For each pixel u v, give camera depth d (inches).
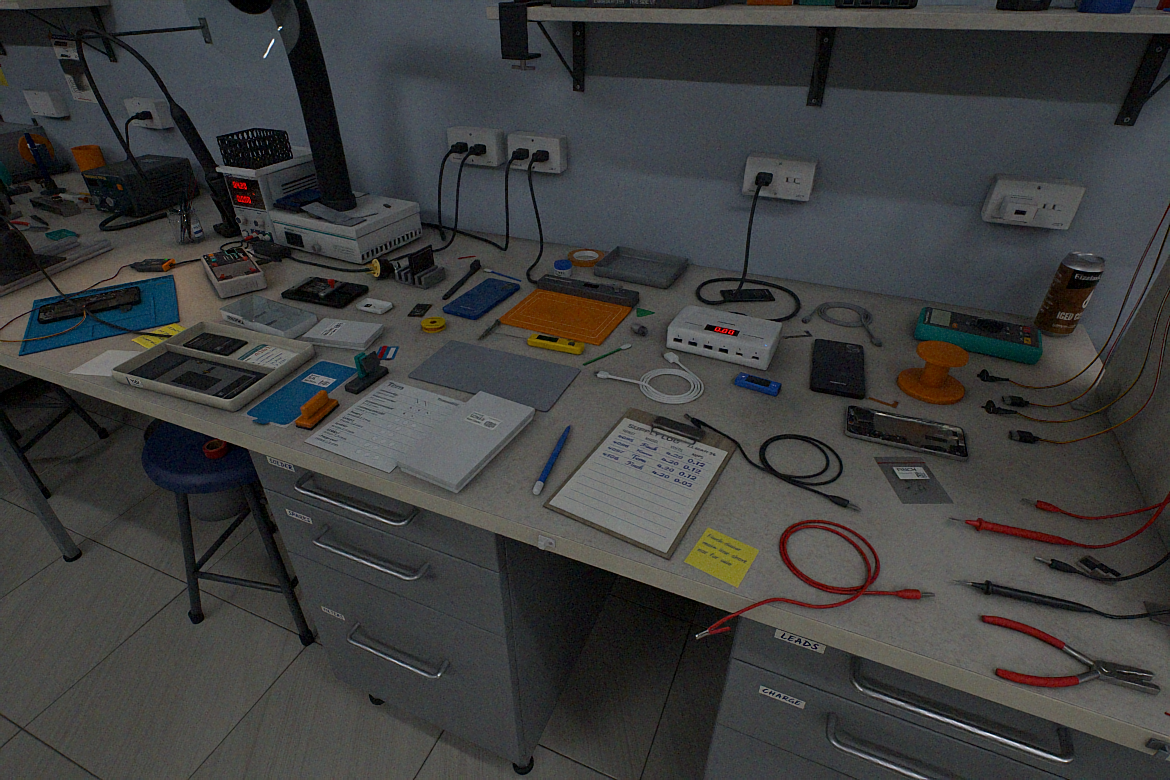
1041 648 22.60
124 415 87.70
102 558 66.24
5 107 78.91
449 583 34.77
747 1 38.80
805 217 46.97
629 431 33.14
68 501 73.45
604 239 54.65
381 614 40.11
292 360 38.30
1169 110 35.93
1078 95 37.19
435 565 34.39
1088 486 29.62
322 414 34.31
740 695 29.37
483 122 53.57
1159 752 19.92
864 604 24.22
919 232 44.38
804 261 48.67
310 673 55.18
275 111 61.98
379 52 54.13
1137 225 39.22
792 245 48.41
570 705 52.61
